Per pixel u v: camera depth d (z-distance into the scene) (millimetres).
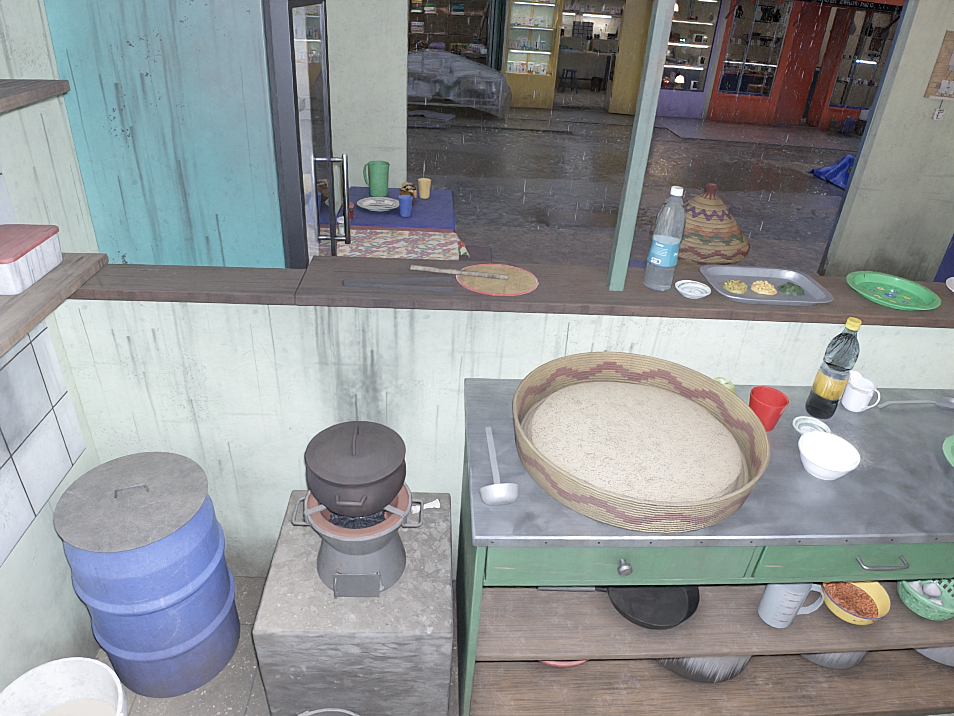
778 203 6797
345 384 1789
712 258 3344
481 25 12015
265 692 1673
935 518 1387
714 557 1365
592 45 13056
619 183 7050
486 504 1333
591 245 5216
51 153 1597
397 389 1805
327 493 1473
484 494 1315
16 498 1484
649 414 1614
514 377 1801
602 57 13403
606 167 7677
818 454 1553
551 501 1378
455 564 2185
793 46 10680
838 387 1648
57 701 1374
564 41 13213
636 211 1607
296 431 1866
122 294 1565
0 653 1428
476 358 1763
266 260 1895
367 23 3756
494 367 1781
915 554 1398
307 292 1605
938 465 1556
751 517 1366
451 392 1818
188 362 1731
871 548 1378
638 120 1493
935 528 1360
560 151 8264
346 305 1609
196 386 1771
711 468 1442
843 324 1758
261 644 1557
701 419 1609
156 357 1718
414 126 8977
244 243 1864
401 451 1549
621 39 10451
